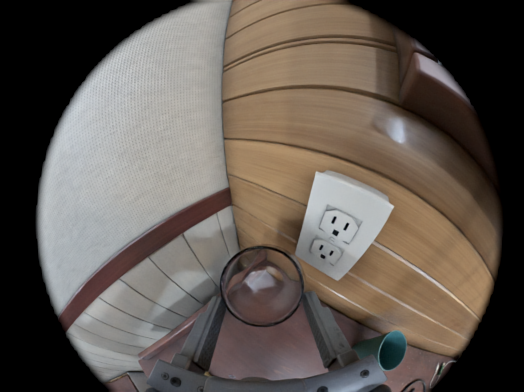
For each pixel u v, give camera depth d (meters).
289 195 0.173
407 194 0.075
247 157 0.186
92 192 0.060
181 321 0.304
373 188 0.097
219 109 0.159
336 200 0.101
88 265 0.061
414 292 0.092
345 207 0.098
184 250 0.239
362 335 0.169
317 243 0.136
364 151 0.087
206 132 0.169
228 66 0.101
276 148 0.147
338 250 0.122
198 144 0.170
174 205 0.186
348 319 0.206
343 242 0.115
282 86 0.094
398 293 0.113
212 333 0.070
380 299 0.140
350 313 0.206
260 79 0.099
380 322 0.155
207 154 0.192
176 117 0.118
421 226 0.072
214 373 0.118
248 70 0.096
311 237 0.141
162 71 0.053
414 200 0.071
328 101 0.080
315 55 0.051
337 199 0.100
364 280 0.154
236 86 0.121
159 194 0.156
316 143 0.114
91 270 0.066
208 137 0.176
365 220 0.090
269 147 0.152
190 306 0.318
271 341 0.184
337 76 0.058
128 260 0.132
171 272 0.227
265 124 0.136
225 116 0.166
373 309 0.157
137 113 0.070
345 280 0.177
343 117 0.082
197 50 0.057
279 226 0.220
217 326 0.082
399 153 0.065
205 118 0.152
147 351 0.092
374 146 0.079
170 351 0.128
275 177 0.173
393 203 0.089
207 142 0.180
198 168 0.192
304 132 0.115
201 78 0.101
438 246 0.059
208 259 0.310
